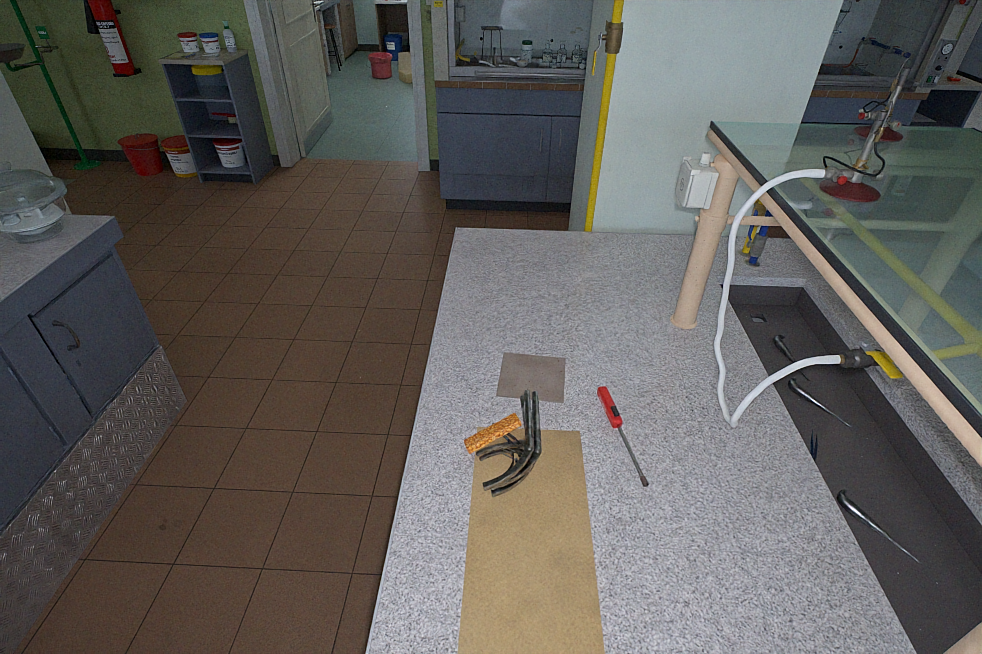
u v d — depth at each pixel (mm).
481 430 1095
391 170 4572
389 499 2017
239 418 2328
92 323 1841
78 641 1614
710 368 1292
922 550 1035
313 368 2587
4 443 1532
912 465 1175
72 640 1616
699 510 983
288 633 1640
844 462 1200
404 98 6332
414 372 2574
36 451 1639
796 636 813
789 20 1494
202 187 4244
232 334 2786
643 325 1424
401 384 2508
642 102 1641
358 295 3082
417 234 3673
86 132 4514
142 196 4097
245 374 2548
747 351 1345
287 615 1681
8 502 1552
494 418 1156
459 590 862
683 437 1120
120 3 3924
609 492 1011
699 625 824
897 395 1228
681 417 1165
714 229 1243
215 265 3321
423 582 871
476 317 1443
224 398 2421
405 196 4160
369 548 1861
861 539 1052
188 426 2288
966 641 513
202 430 2272
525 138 3585
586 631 811
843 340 1432
